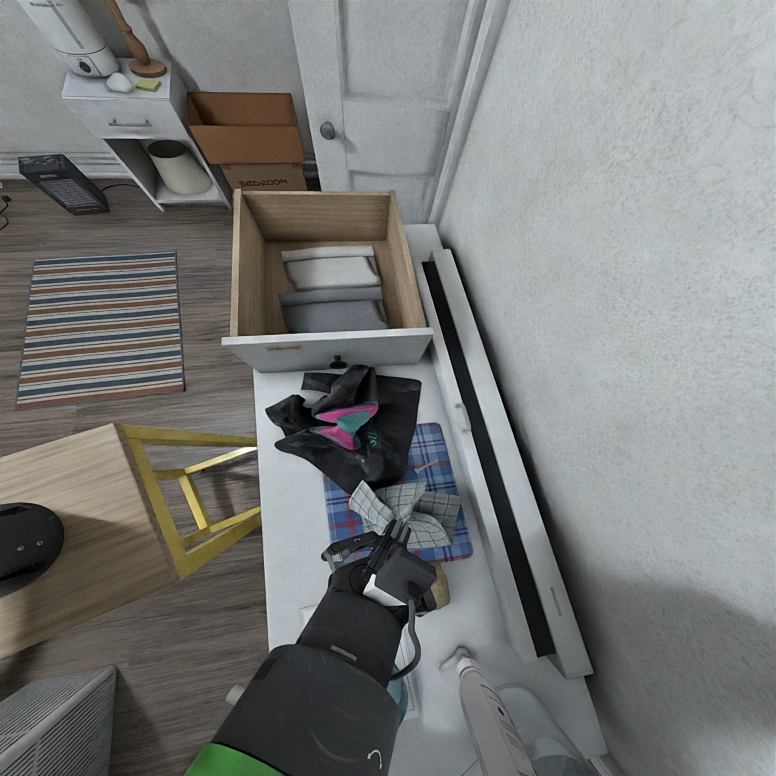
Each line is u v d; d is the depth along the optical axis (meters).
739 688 0.255
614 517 0.358
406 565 0.210
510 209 0.454
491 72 0.442
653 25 0.233
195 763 0.139
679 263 0.244
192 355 1.377
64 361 1.312
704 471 0.252
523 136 0.399
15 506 0.391
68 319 1.379
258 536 1.150
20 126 1.417
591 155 0.305
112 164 1.629
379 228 0.622
